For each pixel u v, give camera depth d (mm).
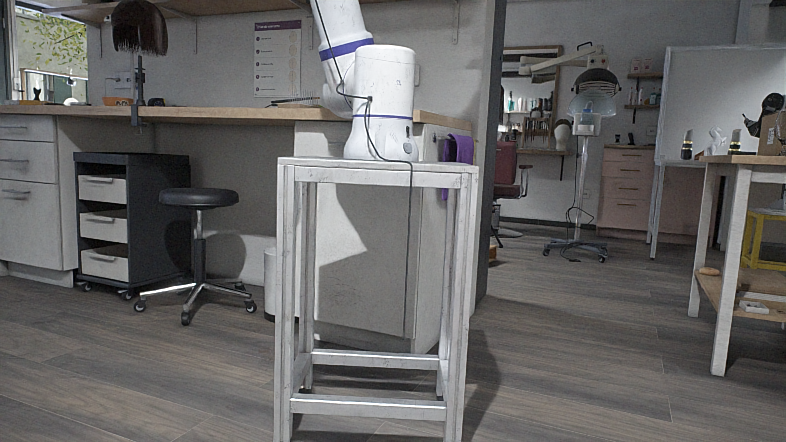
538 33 5748
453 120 2089
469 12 2294
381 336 2025
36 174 2637
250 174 2852
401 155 1334
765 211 3441
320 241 2018
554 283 3264
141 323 2244
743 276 2337
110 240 2540
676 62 4675
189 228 2823
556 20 5662
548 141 5761
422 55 2399
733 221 1884
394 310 1924
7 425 1419
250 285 2916
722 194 4886
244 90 2809
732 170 2558
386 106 1324
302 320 1628
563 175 5803
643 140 5453
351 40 1437
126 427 1435
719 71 4556
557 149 5595
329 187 1977
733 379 1929
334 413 1337
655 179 4810
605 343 2246
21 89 5634
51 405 1534
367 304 1966
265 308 2365
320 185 1991
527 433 1494
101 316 2310
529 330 2370
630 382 1865
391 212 1887
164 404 1568
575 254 4263
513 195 4912
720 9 5069
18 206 2721
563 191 5821
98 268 2595
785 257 3448
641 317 2639
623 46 5433
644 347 2219
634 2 5351
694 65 4624
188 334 2141
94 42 3210
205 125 2938
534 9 5738
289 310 1302
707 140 4646
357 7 1458
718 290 2247
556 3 5644
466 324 1294
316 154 1984
